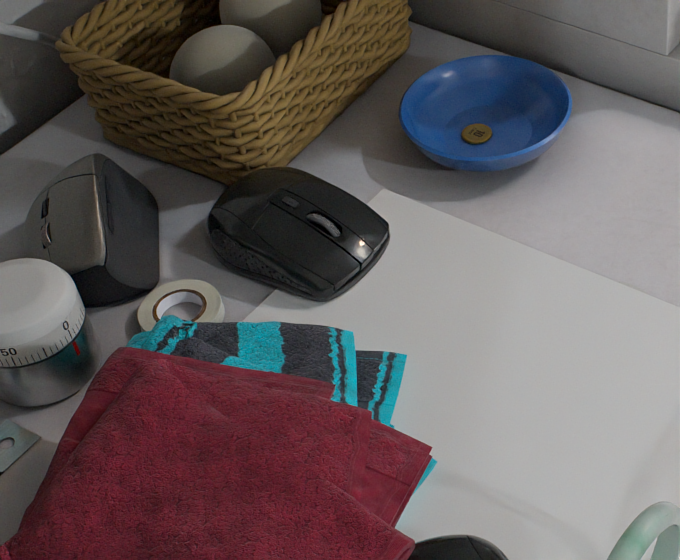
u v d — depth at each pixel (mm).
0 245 815
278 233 765
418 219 815
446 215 817
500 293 769
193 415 626
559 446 692
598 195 826
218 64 827
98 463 614
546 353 736
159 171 858
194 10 920
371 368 721
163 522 604
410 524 662
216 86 829
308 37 820
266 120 813
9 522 673
